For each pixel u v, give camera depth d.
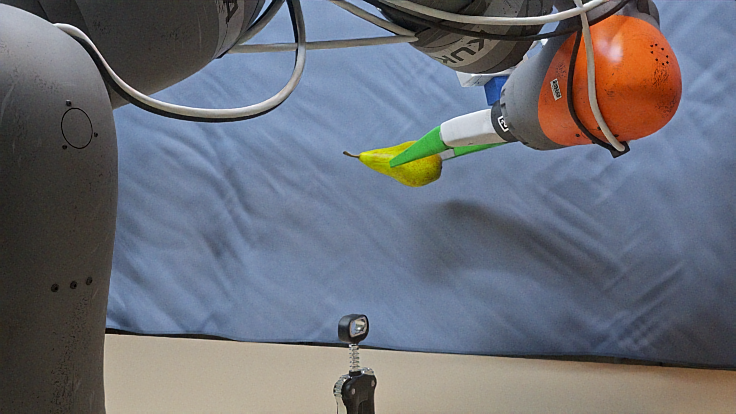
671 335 1.815
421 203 1.902
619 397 1.668
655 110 1.480
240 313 2.014
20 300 0.973
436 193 1.892
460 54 1.409
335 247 1.969
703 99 1.759
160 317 2.073
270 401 1.696
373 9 1.908
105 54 1.123
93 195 0.991
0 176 0.949
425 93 1.885
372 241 1.947
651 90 1.468
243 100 1.979
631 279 1.837
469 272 1.883
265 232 1.986
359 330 1.431
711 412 1.596
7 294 0.968
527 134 1.595
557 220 1.851
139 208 2.062
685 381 1.730
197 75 2.018
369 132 1.932
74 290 0.998
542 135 1.580
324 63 1.938
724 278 1.773
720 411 1.599
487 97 1.683
